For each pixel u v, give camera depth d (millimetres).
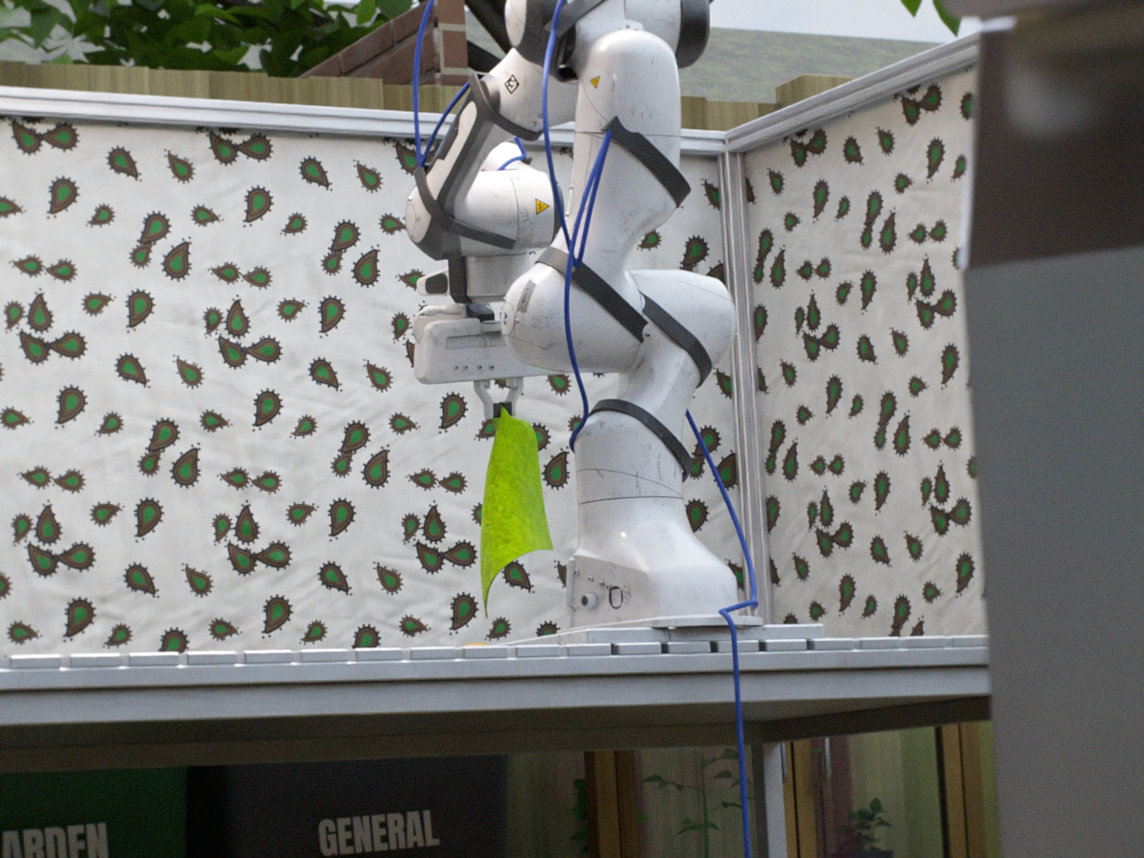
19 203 4438
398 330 4678
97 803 4534
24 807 4489
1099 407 920
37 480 4399
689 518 4861
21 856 4481
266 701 3161
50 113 4451
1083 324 924
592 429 3510
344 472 4610
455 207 3858
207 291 4549
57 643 4382
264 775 4643
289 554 4555
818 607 4771
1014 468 930
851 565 4699
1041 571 924
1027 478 928
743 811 3319
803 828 5045
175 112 4529
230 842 4638
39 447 4406
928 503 4540
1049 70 960
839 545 4726
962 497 4473
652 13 3570
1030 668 923
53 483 4408
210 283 4553
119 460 4457
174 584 4470
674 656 3366
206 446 4518
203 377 4530
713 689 3394
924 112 4557
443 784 4760
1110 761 911
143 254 4512
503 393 4744
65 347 4442
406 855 4725
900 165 4605
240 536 4524
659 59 3501
